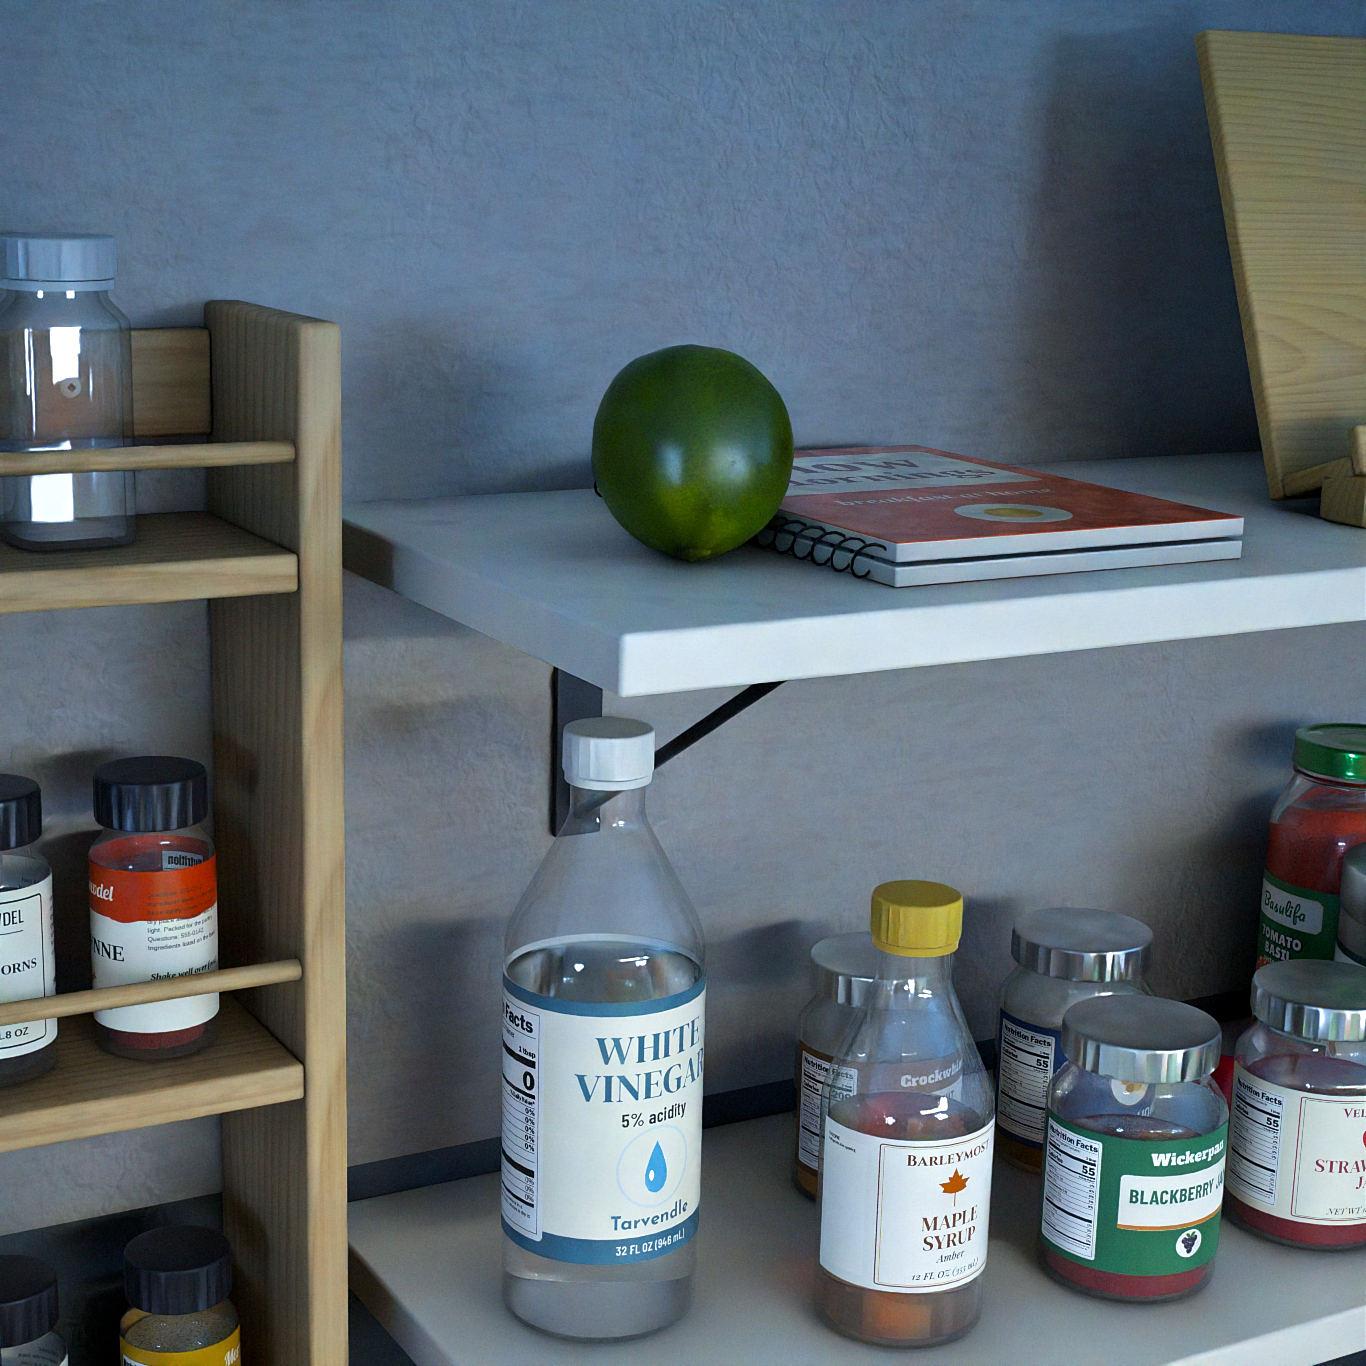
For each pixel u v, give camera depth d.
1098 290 1.106
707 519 0.814
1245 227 0.989
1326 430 0.995
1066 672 1.146
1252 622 0.835
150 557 0.816
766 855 1.083
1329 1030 0.967
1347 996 0.980
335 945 0.867
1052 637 0.793
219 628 0.916
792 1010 1.109
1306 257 1.003
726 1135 1.088
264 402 0.848
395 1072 1.012
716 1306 0.930
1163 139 1.106
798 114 1.009
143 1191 0.967
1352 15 1.146
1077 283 1.100
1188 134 1.113
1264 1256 0.984
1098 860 1.181
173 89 0.879
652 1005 0.869
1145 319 1.124
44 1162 0.943
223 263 0.902
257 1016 0.919
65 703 0.908
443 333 0.951
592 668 0.731
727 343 1.016
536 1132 0.884
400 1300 0.929
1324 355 1.000
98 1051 0.881
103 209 0.875
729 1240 0.986
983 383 1.086
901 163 1.039
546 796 1.020
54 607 0.792
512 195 0.953
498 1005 1.030
